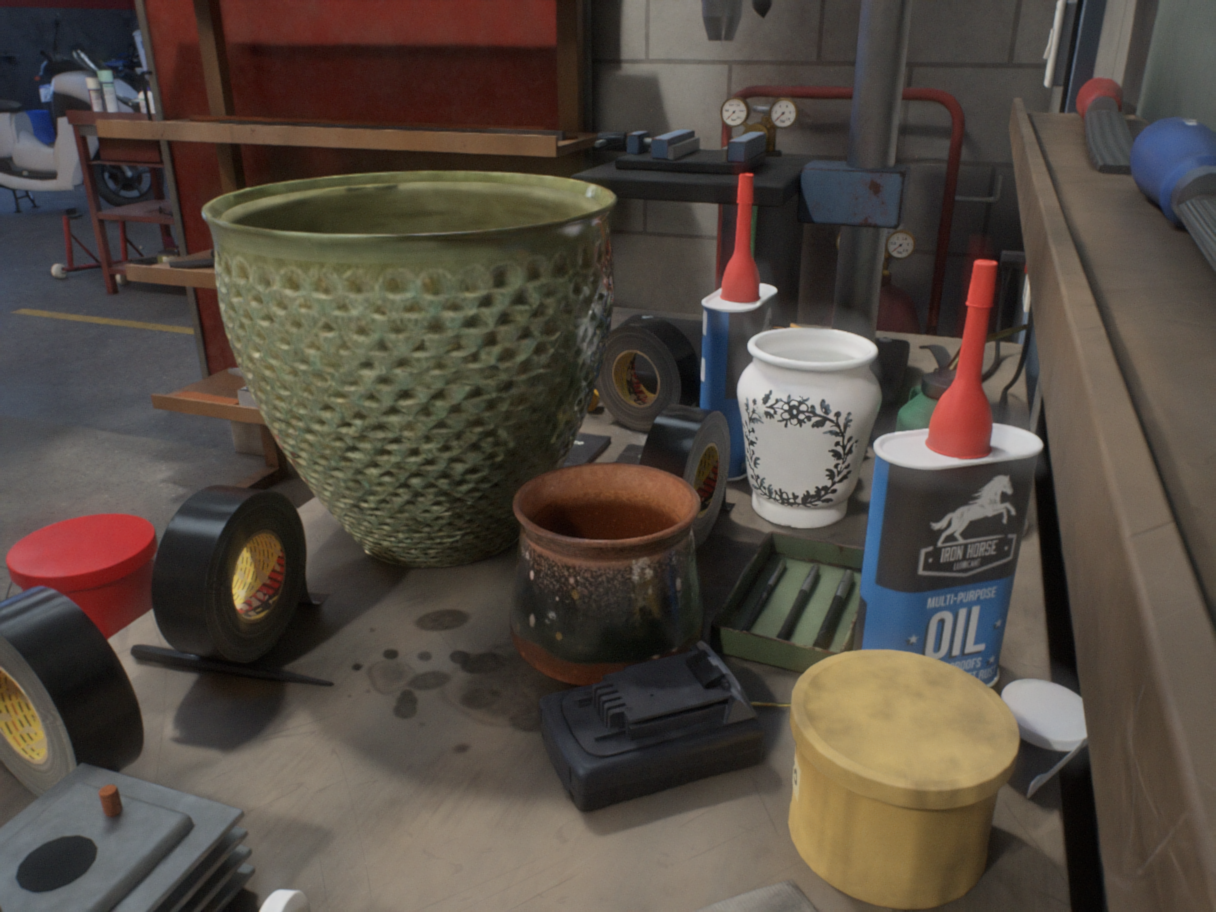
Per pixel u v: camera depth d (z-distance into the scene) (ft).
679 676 1.878
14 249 20.316
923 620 1.951
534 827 1.716
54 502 9.447
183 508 2.022
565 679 2.008
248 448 10.479
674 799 1.779
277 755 1.887
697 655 1.908
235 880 1.560
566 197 2.650
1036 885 1.600
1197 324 0.680
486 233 1.990
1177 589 0.295
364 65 8.235
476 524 2.424
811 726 1.571
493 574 2.513
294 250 1.994
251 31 8.466
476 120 8.088
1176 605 0.287
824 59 7.144
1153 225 1.024
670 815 1.743
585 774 1.716
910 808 1.477
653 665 1.910
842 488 2.693
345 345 2.054
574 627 1.963
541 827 1.716
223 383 9.143
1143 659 0.273
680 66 7.501
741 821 1.729
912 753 1.518
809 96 6.689
